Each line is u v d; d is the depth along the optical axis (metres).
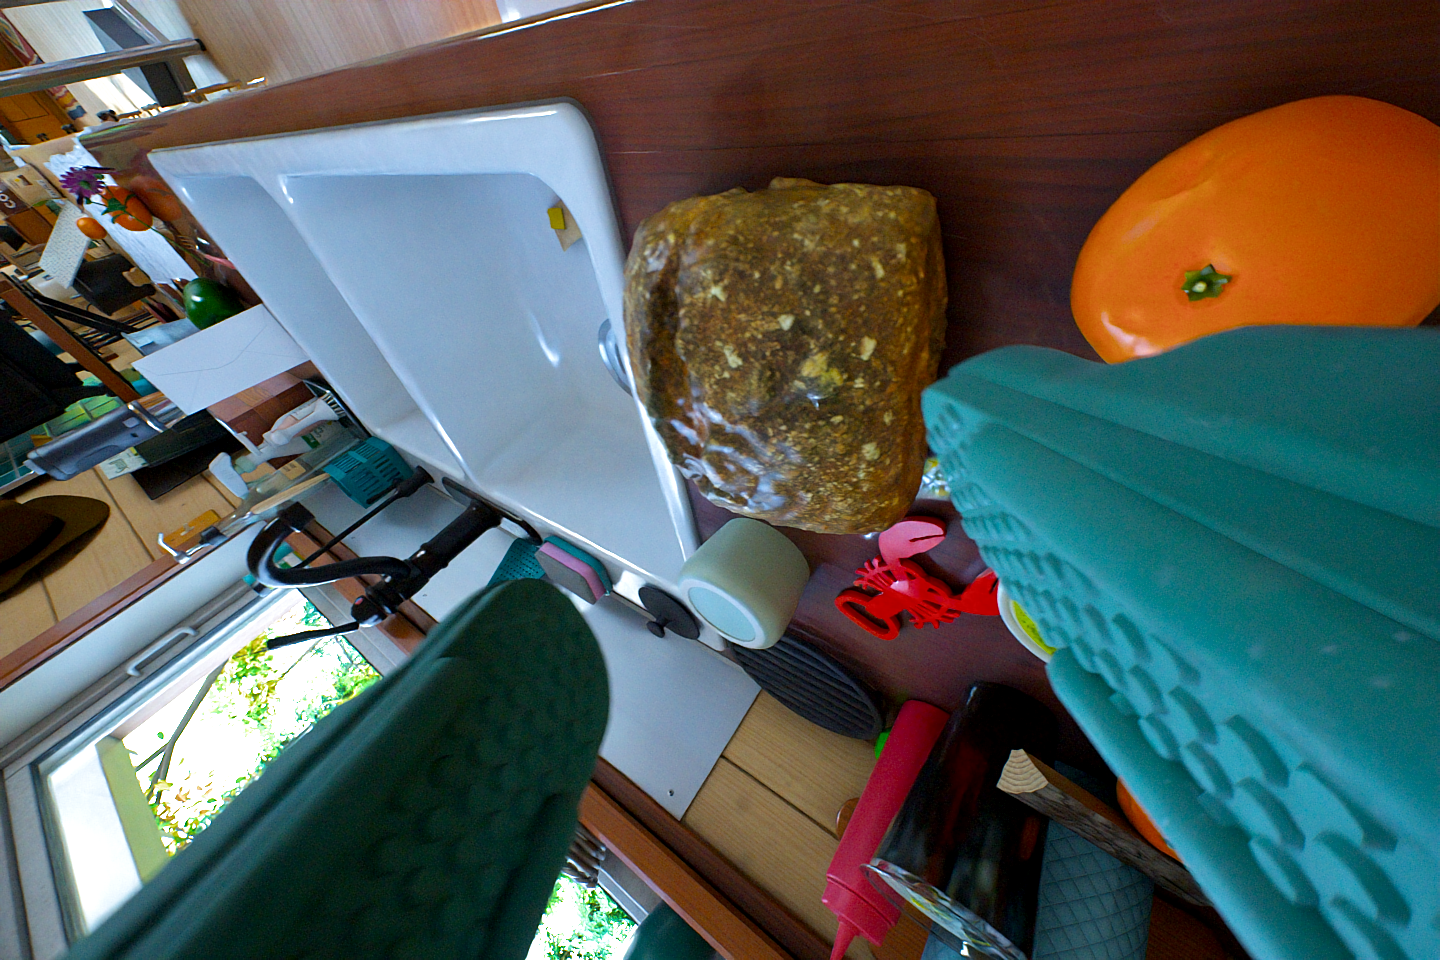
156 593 0.970
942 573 0.312
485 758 0.054
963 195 0.177
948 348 0.216
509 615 0.067
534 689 0.065
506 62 0.250
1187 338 0.129
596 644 0.082
